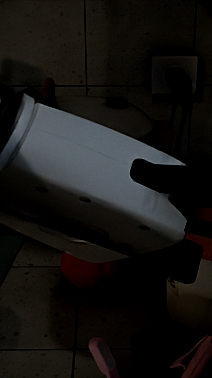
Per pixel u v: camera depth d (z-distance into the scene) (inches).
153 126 37.72
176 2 44.81
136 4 44.87
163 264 15.57
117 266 31.52
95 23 45.46
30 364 26.74
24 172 11.16
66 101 38.33
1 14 45.15
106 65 46.87
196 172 11.53
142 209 11.65
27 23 45.45
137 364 26.70
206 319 28.00
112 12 45.12
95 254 14.11
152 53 46.47
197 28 45.65
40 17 45.26
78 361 26.92
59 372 26.23
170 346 27.90
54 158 11.19
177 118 48.78
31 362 26.87
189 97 48.02
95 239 13.20
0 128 12.11
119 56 46.56
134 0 44.74
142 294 32.12
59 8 44.98
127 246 13.01
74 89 47.70
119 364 26.71
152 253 15.51
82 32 45.75
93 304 31.24
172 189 11.80
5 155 11.31
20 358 27.14
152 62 45.57
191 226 12.54
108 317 30.13
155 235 12.10
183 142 49.70
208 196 11.69
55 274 34.14
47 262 35.46
